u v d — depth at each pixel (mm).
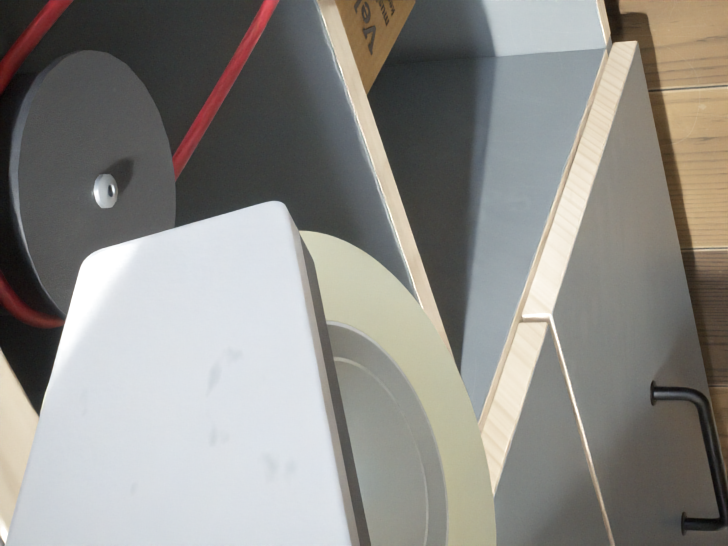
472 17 1102
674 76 1192
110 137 445
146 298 138
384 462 177
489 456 811
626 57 1076
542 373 868
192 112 767
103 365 134
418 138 1061
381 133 1079
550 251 931
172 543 118
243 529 116
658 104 1213
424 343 182
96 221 437
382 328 175
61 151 423
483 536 182
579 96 1047
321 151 759
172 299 137
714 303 1330
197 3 722
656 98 1210
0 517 387
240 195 795
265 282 135
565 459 906
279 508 117
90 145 435
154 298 138
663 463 1133
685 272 1317
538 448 859
